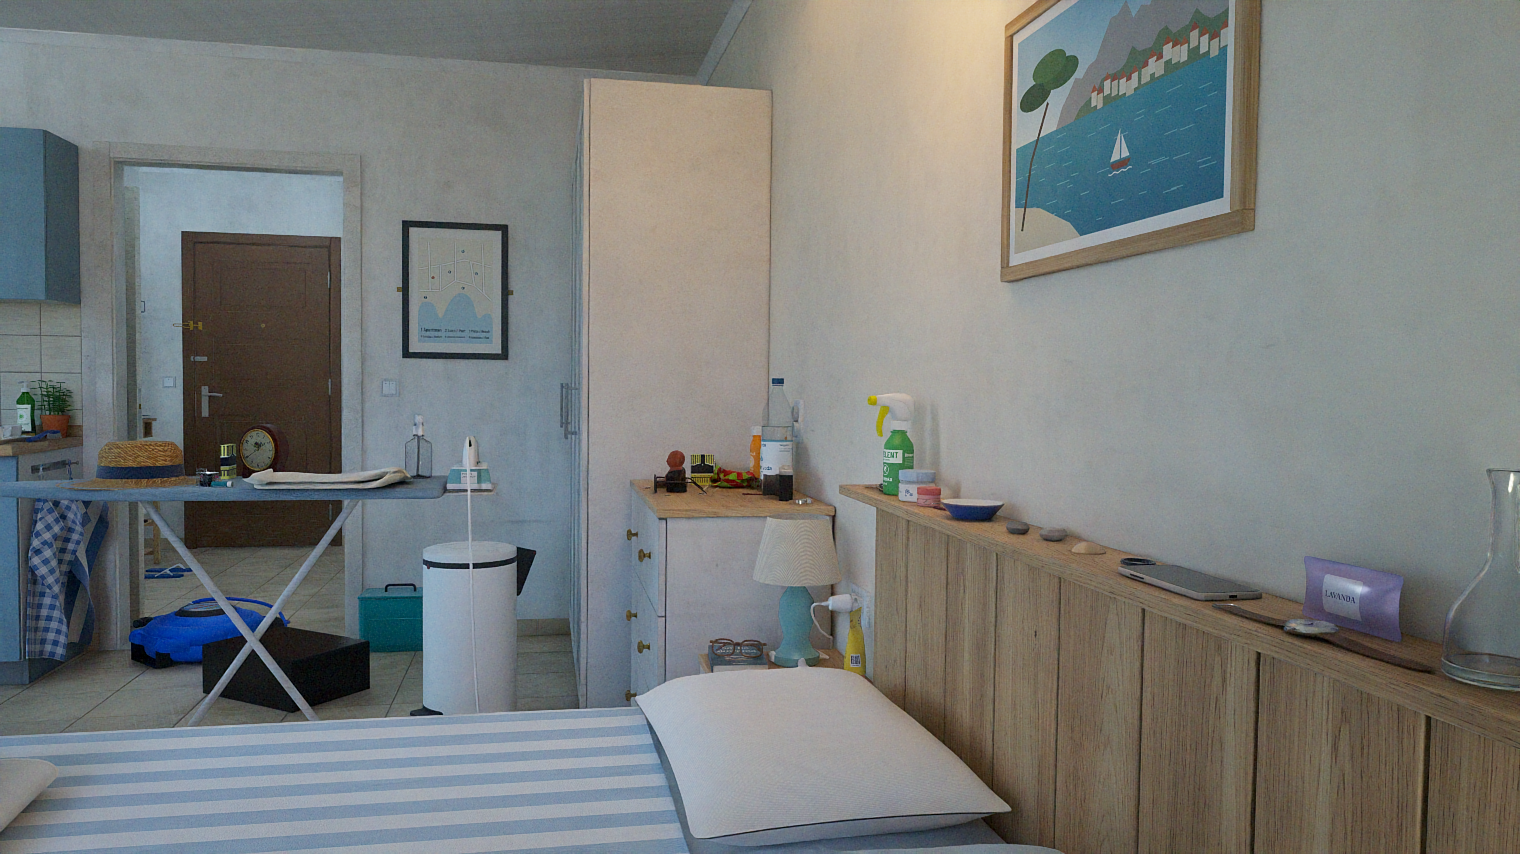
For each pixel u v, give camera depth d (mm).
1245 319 1130
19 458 3940
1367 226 963
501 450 4828
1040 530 1538
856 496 2088
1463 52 864
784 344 3279
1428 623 896
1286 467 1067
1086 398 1459
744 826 1419
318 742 1877
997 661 1606
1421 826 835
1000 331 1734
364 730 1941
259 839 1483
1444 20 882
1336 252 1001
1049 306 1567
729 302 3461
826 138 2802
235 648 3861
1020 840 1527
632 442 3419
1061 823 1407
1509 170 822
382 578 4749
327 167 4617
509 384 4822
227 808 1588
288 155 4583
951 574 1787
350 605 4716
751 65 3814
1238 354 1141
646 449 3429
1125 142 1343
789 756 1520
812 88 2949
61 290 4279
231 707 3765
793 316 3163
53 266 4208
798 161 3108
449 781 1706
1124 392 1364
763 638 2678
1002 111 1729
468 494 2767
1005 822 1576
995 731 1612
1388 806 865
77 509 4112
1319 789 941
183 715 3669
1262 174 1104
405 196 4697
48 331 4439
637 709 2090
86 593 4354
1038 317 1601
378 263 4687
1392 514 934
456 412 4781
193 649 4278
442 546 3575
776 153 3401
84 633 4364
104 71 4438
